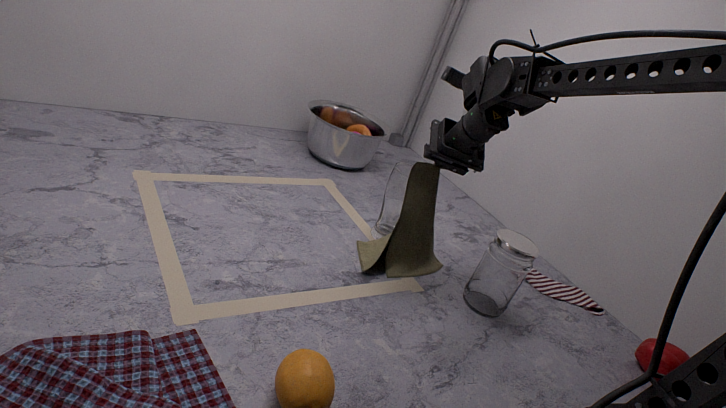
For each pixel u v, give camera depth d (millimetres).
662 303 964
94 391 486
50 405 466
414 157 1574
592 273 1092
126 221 776
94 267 662
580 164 1117
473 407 668
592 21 1089
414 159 1556
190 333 614
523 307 956
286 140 1328
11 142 865
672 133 947
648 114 987
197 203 895
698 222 909
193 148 1093
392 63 1455
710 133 891
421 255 933
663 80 417
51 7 947
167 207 851
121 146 989
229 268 759
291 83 1322
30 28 949
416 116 1582
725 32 362
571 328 945
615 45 1044
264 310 701
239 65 1217
